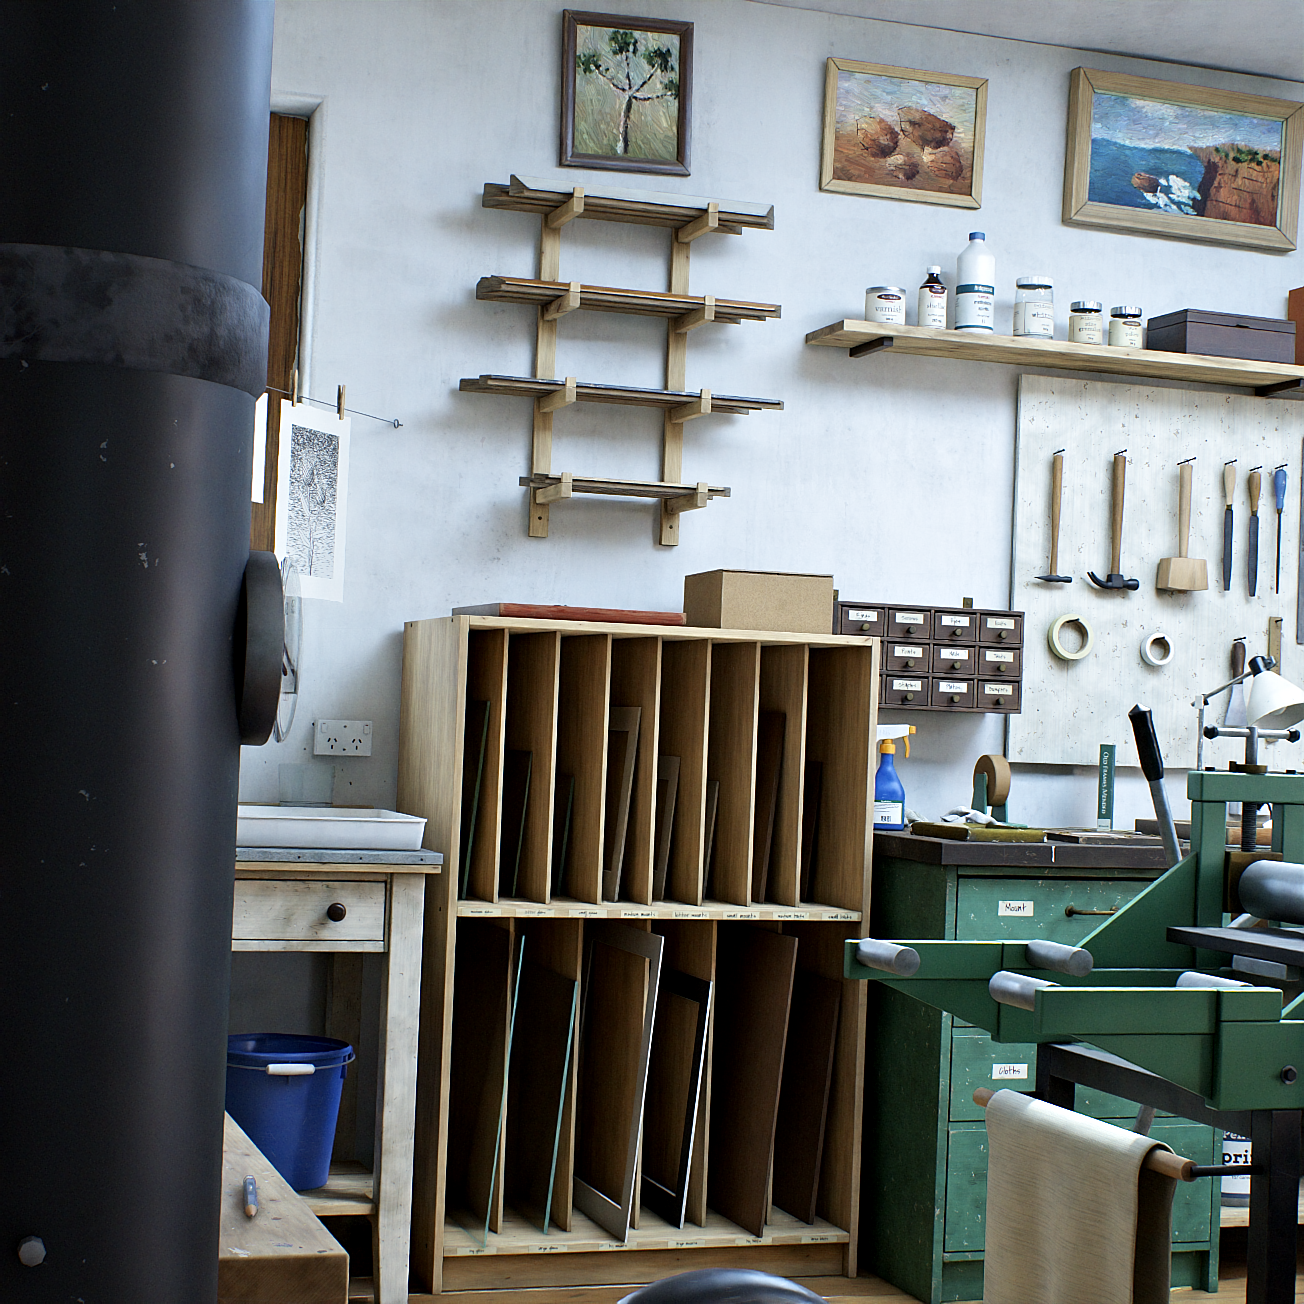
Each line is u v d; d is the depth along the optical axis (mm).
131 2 697
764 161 5275
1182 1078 2598
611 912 4586
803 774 4826
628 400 5057
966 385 5425
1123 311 5414
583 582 5122
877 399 5353
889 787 4941
